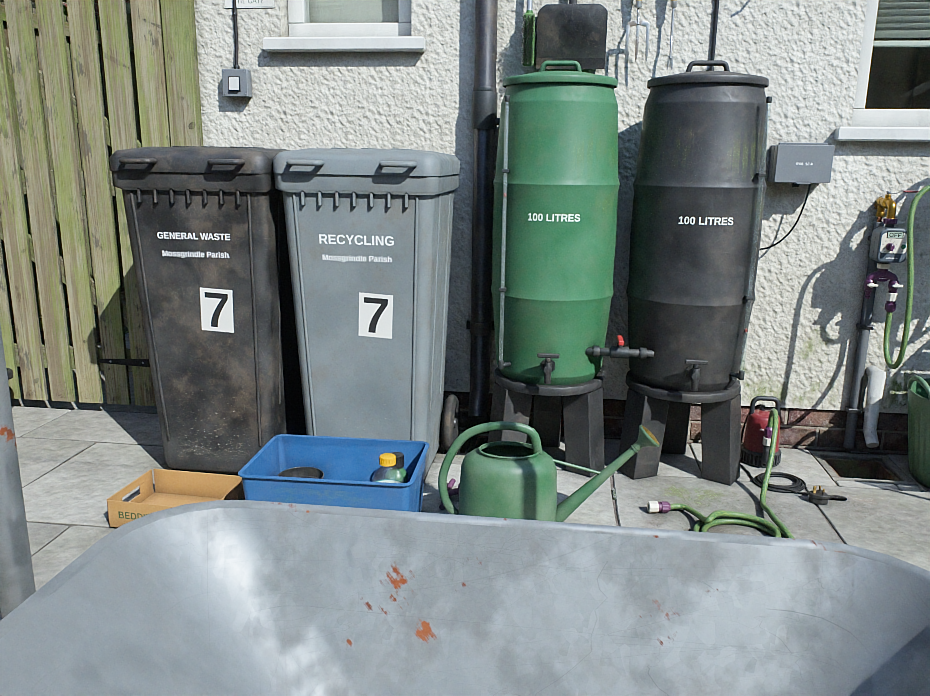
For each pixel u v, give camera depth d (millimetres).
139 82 2750
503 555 887
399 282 2234
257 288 2289
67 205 2891
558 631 867
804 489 2476
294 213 2212
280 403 2482
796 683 827
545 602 874
